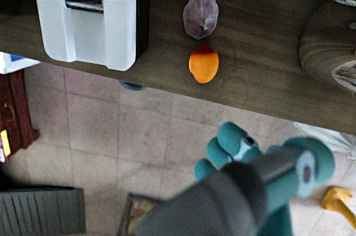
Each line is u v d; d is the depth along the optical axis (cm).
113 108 143.1
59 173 167.3
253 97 34.2
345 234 191.8
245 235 6.2
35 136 148.0
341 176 164.3
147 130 149.8
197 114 144.1
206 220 5.9
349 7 22.9
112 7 18.2
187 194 6.8
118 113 144.6
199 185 7.1
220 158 16.2
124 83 112.1
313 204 177.0
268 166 8.2
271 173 8.0
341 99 34.1
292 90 33.6
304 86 33.3
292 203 176.9
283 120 145.0
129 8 18.4
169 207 6.4
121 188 172.8
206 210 6.1
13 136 129.0
